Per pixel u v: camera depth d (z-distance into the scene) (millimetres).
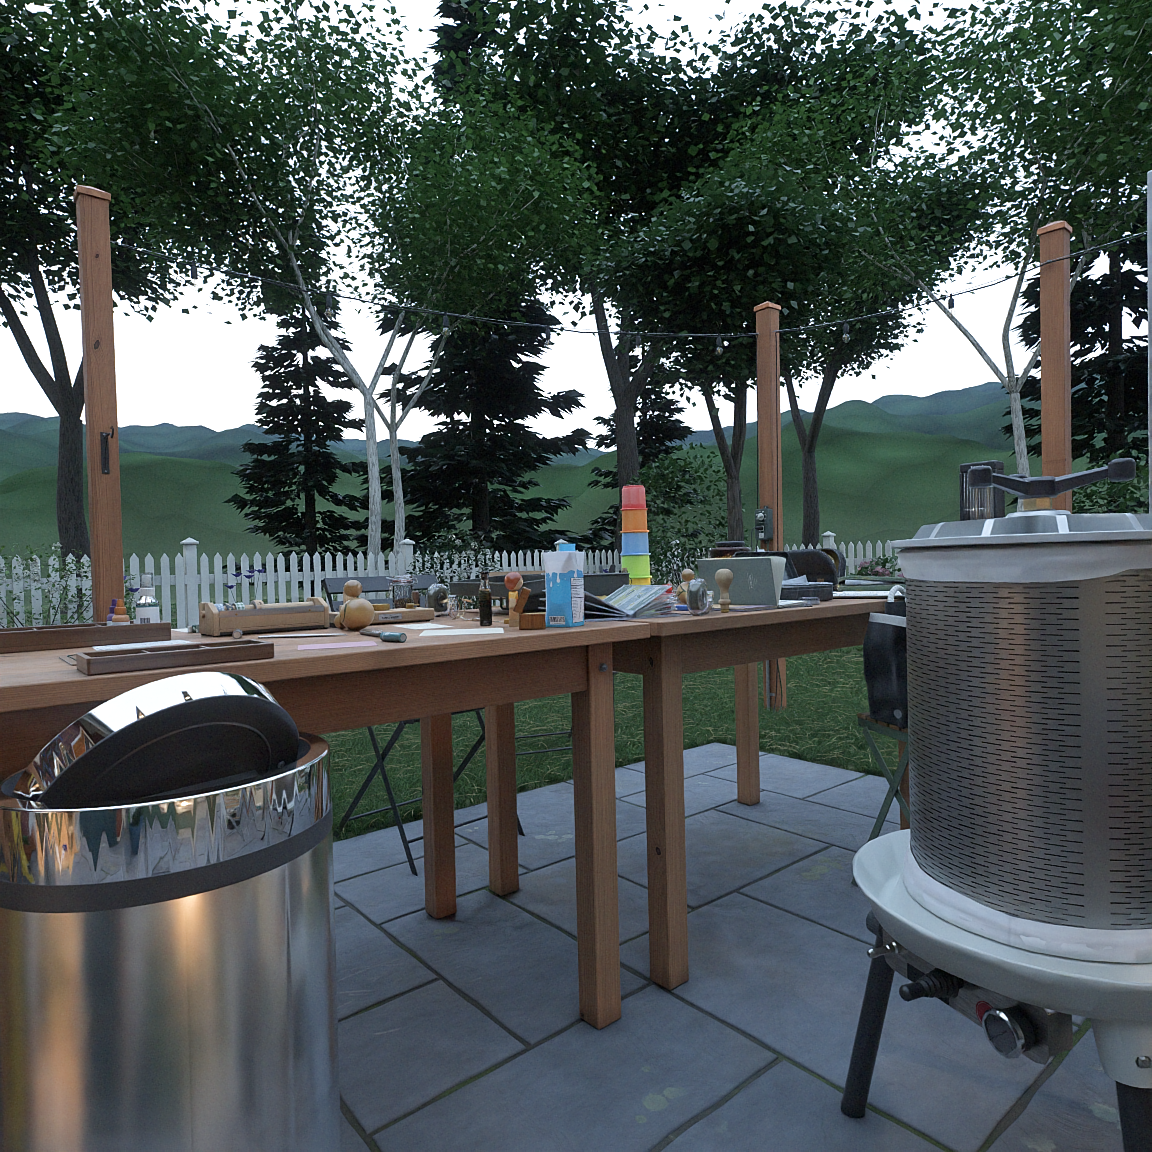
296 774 702
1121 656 854
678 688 1527
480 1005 1487
